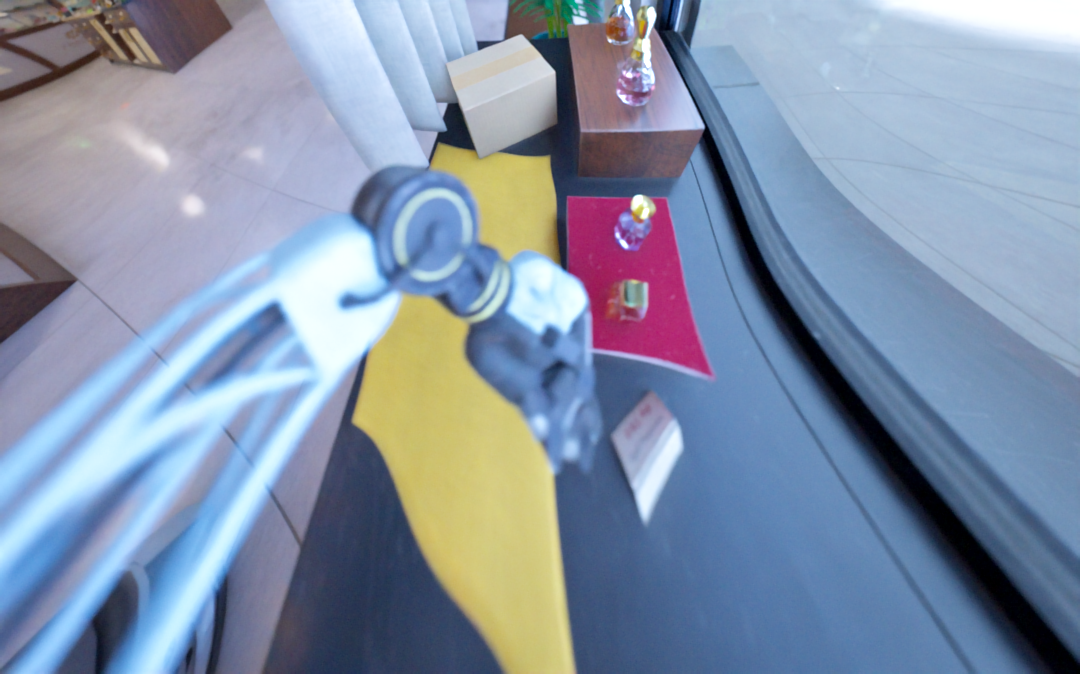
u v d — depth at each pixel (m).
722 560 0.197
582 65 0.551
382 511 0.225
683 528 0.202
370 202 0.178
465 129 0.663
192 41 2.625
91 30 2.666
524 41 0.642
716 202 0.390
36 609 0.085
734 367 0.241
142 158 1.429
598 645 0.190
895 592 0.196
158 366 0.649
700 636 0.189
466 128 0.665
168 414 0.083
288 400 0.549
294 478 0.480
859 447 0.218
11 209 1.301
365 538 0.221
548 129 0.614
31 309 0.838
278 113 1.634
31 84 3.106
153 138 1.593
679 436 0.212
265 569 0.444
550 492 0.214
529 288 0.194
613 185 0.475
